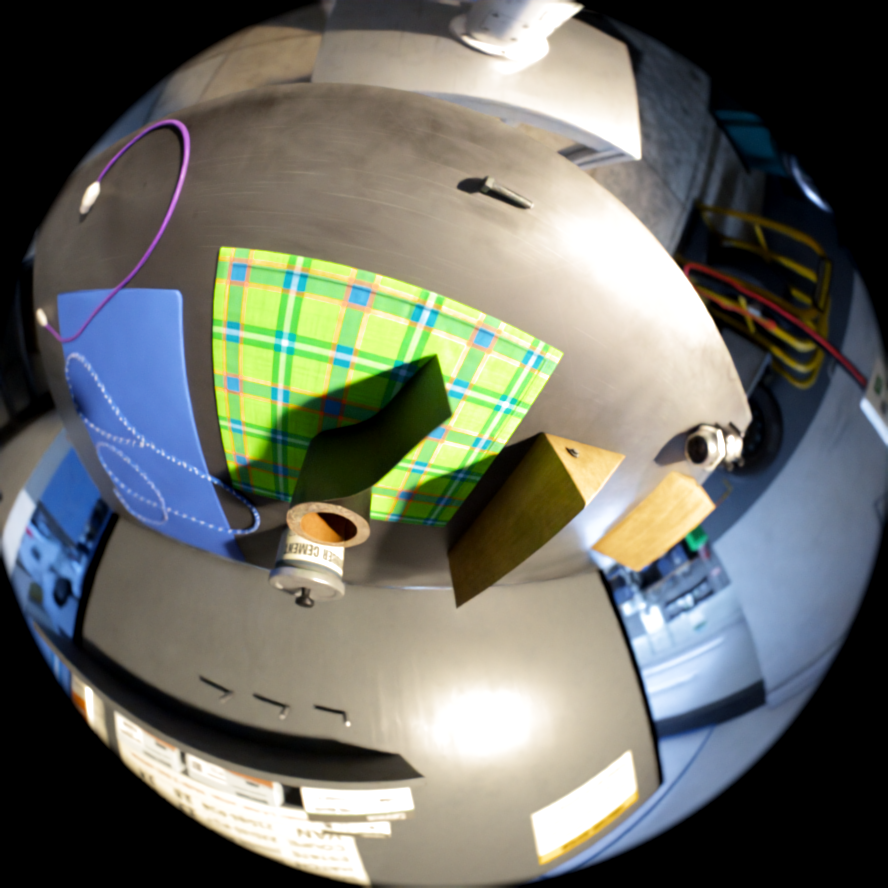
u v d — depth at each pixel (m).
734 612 1.686
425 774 0.165
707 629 2.030
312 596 0.264
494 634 0.418
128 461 0.165
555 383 0.196
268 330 0.137
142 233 0.057
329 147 0.073
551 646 0.417
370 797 0.083
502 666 0.365
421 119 0.069
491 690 0.321
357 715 0.232
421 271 0.133
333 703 0.235
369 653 0.326
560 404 0.210
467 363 0.174
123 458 0.159
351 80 0.080
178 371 0.133
